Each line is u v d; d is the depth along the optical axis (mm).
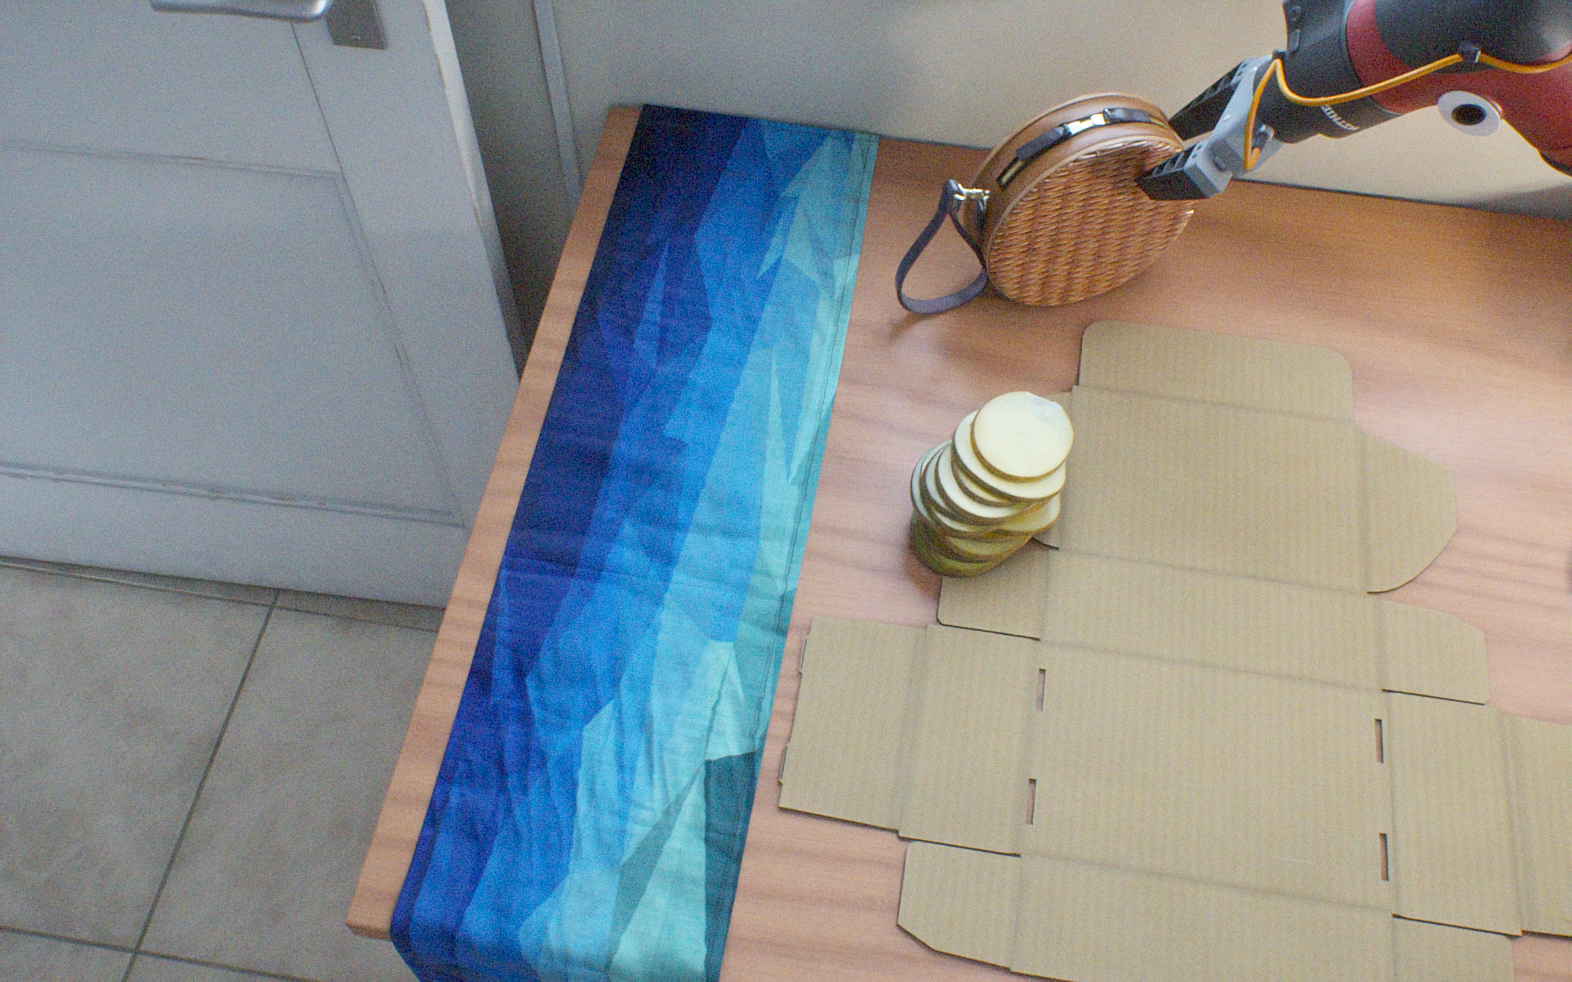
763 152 1361
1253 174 1350
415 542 1827
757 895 1001
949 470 1101
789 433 1198
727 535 1148
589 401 1214
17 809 1829
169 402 1658
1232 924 988
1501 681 1084
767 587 1123
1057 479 1103
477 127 1464
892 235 1310
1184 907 994
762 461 1184
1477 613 1113
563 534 1148
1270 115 1056
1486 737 1057
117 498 1833
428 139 1245
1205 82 1274
